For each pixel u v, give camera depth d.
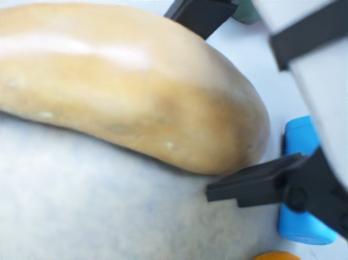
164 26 0.077
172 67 0.074
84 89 0.068
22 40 0.056
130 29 0.071
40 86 0.063
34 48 0.058
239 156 0.105
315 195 0.062
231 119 0.090
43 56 0.059
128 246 0.104
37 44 0.058
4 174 0.080
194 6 0.091
